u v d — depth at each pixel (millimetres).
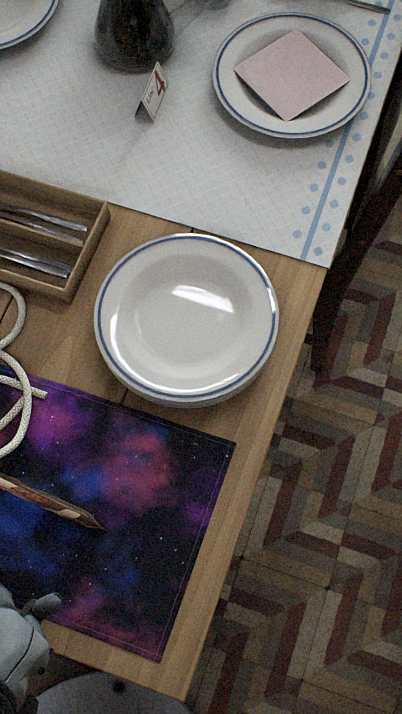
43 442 893
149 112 1038
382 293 1778
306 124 1026
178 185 1016
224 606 1533
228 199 1008
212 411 905
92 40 1107
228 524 857
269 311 899
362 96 1038
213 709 1466
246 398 910
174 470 878
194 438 892
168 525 856
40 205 1006
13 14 1120
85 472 879
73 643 814
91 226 993
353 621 1520
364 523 1589
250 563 1564
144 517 860
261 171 1023
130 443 891
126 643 813
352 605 1531
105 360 893
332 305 1345
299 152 1033
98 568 840
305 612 1528
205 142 1041
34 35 1112
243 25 1087
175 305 919
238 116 1030
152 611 824
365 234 1084
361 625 1517
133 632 817
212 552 846
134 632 817
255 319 897
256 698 1472
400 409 1677
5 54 1100
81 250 957
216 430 897
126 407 907
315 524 1589
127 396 913
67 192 972
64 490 872
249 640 1510
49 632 819
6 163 1033
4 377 912
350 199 1005
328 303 1343
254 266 918
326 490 1615
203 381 869
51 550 848
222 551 847
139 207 1005
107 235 993
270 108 1053
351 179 1016
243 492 870
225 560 843
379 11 1117
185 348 899
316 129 1021
